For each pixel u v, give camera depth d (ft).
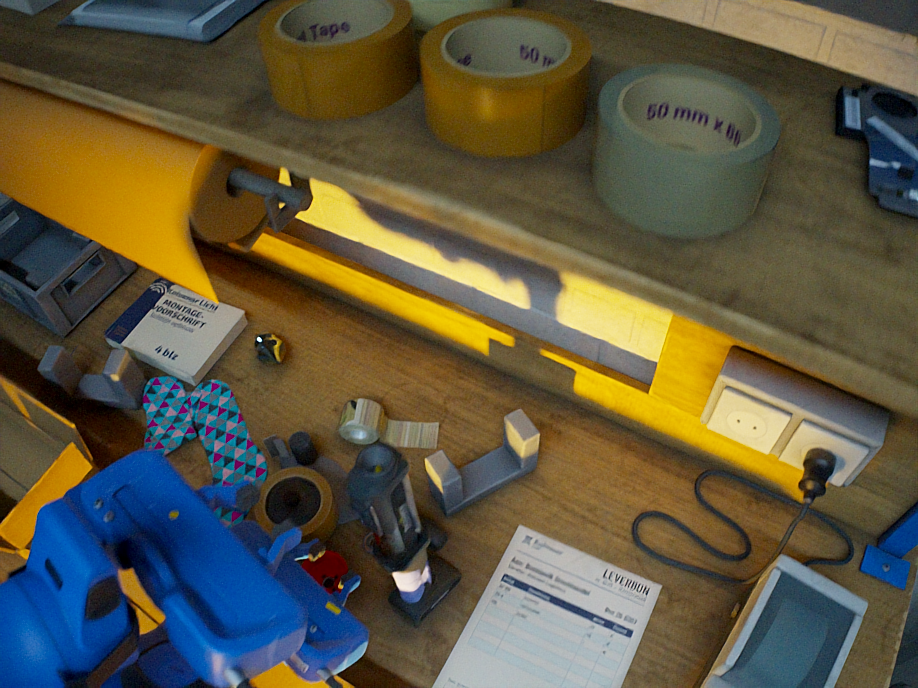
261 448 3.456
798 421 2.514
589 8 1.833
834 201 1.324
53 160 2.759
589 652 2.805
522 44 1.514
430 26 1.759
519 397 3.589
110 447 3.480
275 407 3.602
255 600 1.482
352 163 1.429
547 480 3.301
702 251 1.244
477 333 3.538
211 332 3.794
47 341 3.937
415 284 3.876
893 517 2.852
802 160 1.405
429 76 1.370
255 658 1.405
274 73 1.490
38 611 1.232
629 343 3.317
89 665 1.270
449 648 2.842
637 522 3.129
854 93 1.513
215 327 3.814
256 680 2.438
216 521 1.622
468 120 1.371
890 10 1.671
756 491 3.213
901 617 2.791
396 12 1.509
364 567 3.071
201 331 3.801
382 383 3.671
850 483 2.606
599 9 1.829
